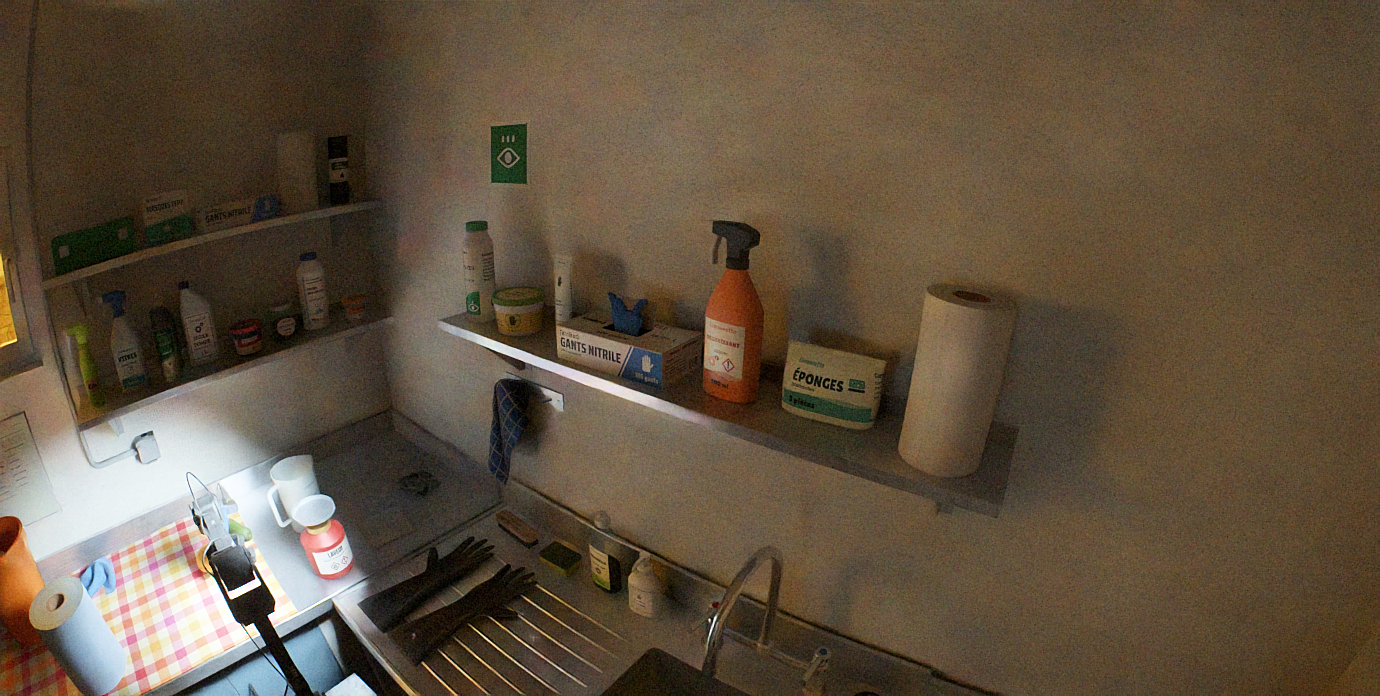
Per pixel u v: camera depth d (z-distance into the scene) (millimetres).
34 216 676
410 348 1690
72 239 724
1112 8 516
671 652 1092
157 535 1092
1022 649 819
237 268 1303
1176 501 622
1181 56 480
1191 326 569
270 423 1482
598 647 1091
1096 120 581
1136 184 573
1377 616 361
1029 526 774
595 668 1034
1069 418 704
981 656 870
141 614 820
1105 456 681
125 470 1032
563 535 1420
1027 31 596
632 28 932
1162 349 602
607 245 1100
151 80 903
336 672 1148
